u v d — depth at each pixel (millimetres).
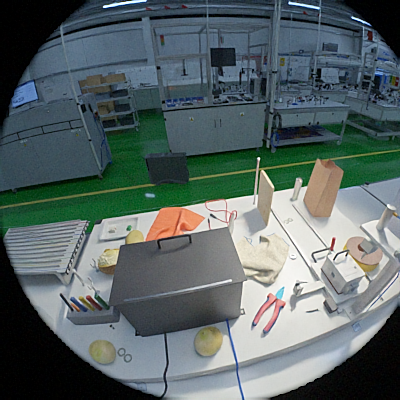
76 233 811
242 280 401
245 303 574
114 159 3985
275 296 570
